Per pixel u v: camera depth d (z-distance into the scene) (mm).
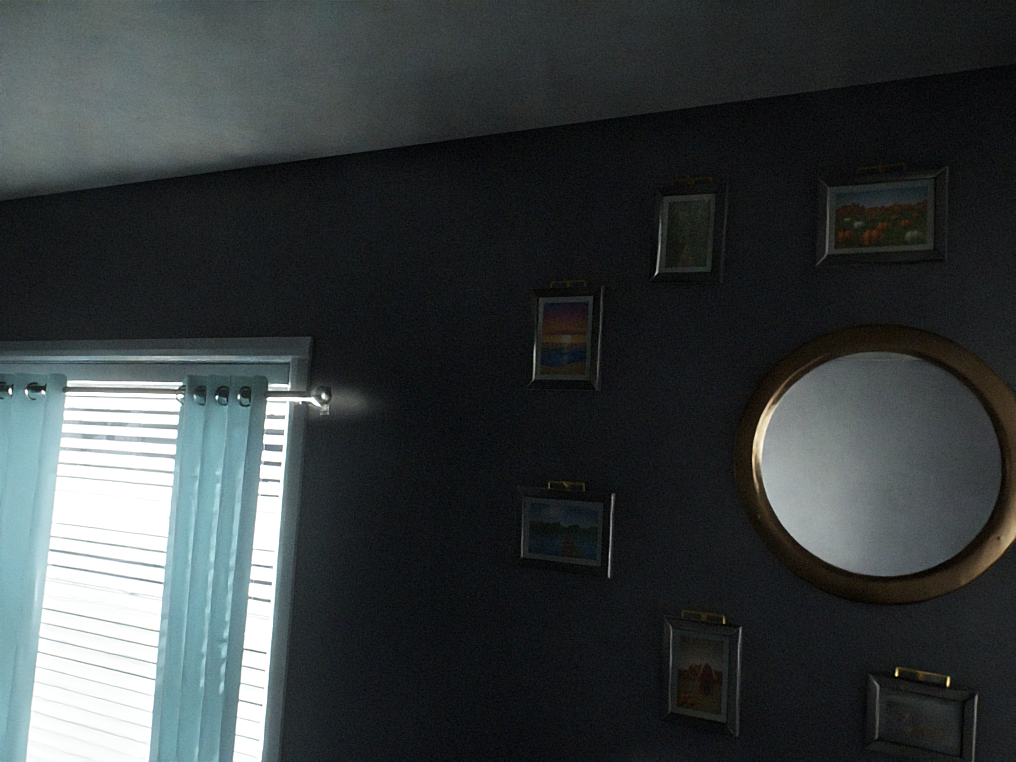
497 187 2020
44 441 2485
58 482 2685
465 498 1977
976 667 1491
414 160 2135
